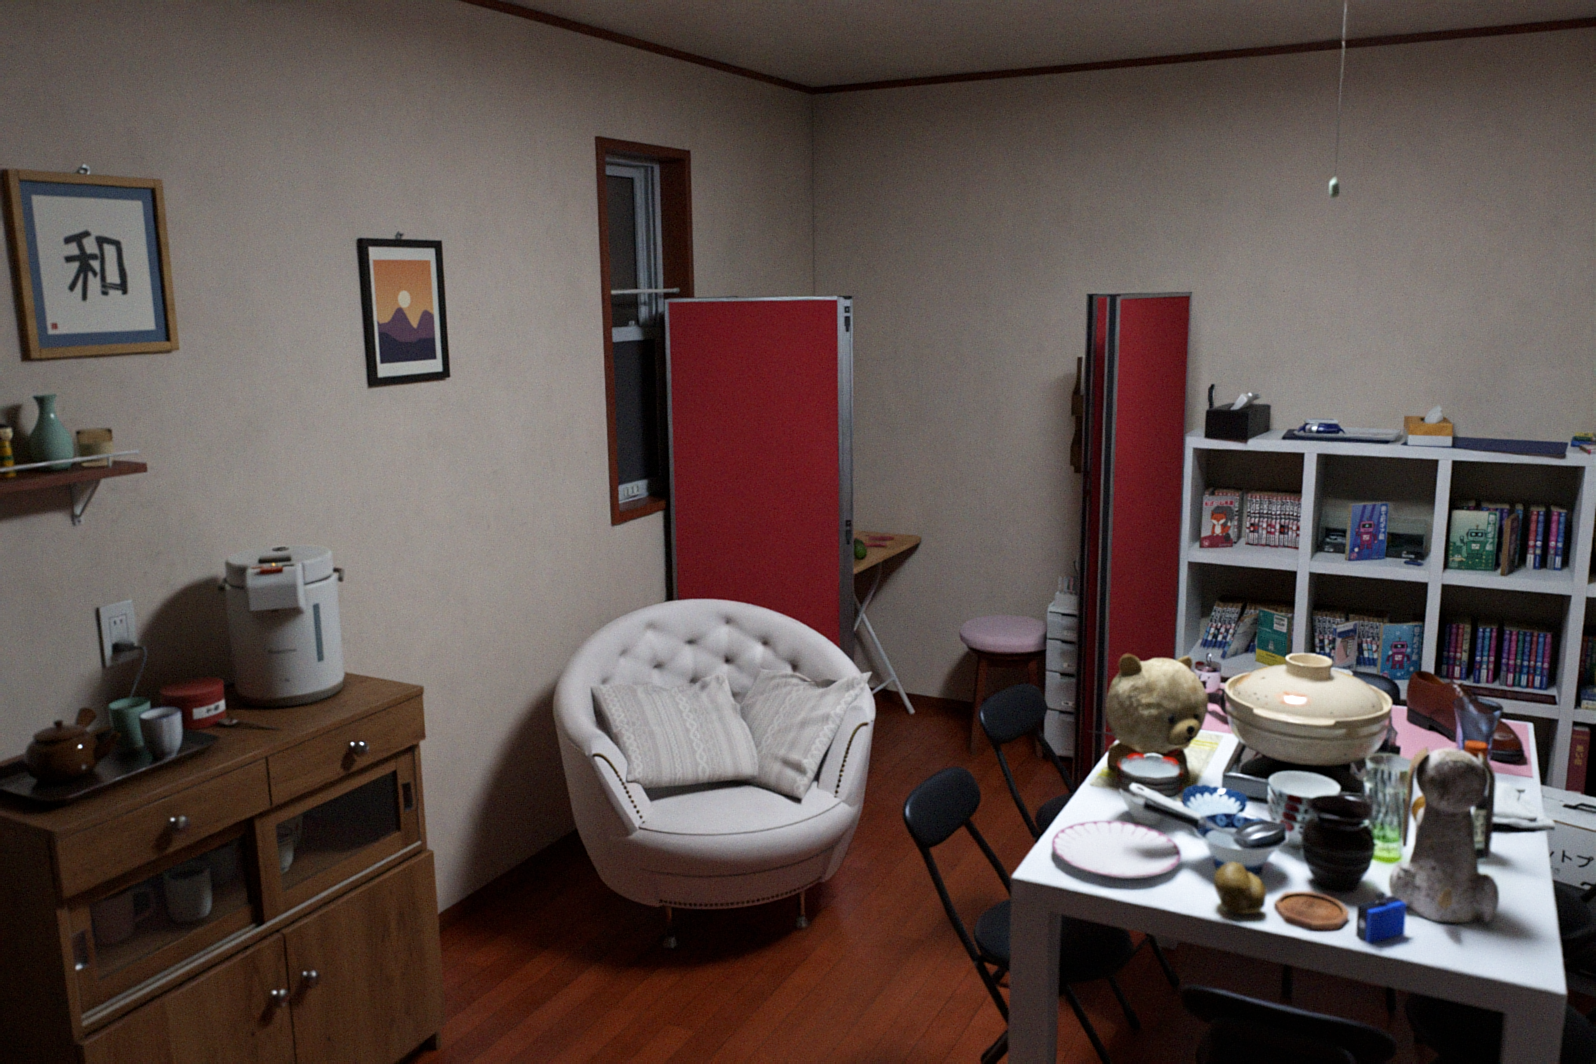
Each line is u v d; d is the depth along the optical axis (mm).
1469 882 1946
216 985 2278
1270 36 3908
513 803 3595
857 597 5129
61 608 2378
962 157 4615
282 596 2433
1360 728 2315
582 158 3646
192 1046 2243
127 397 2463
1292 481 4270
